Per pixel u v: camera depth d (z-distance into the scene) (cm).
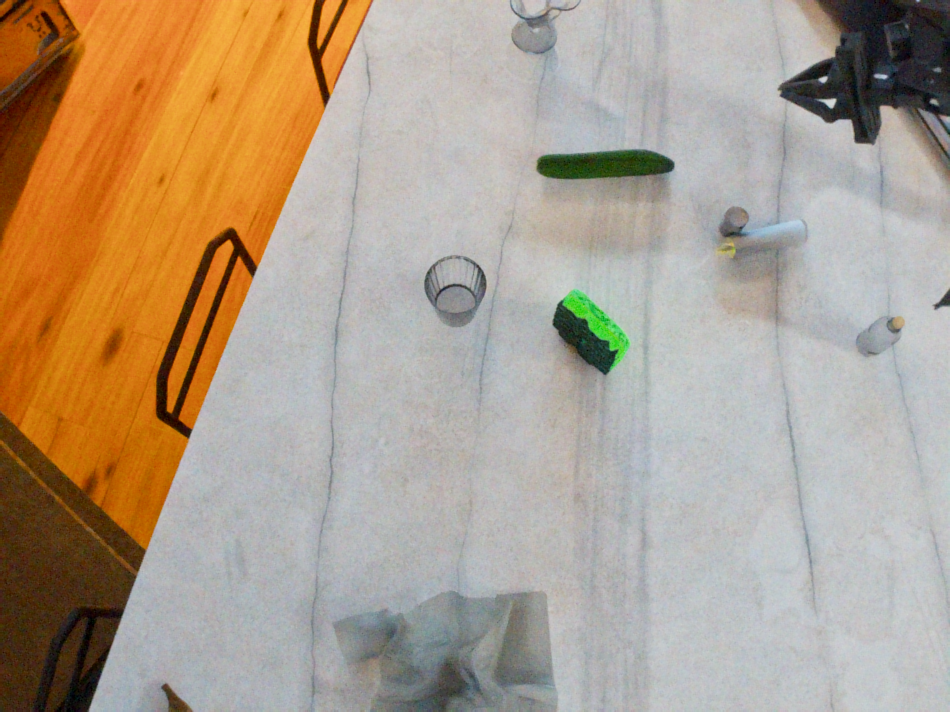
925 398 116.1
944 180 126.3
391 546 110.5
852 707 104.1
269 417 115.4
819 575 109.1
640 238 123.1
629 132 128.2
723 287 120.9
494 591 108.8
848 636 106.8
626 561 109.9
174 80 230.5
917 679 105.0
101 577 148.9
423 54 132.2
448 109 129.3
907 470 113.2
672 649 106.6
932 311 120.0
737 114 129.3
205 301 211.4
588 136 127.9
